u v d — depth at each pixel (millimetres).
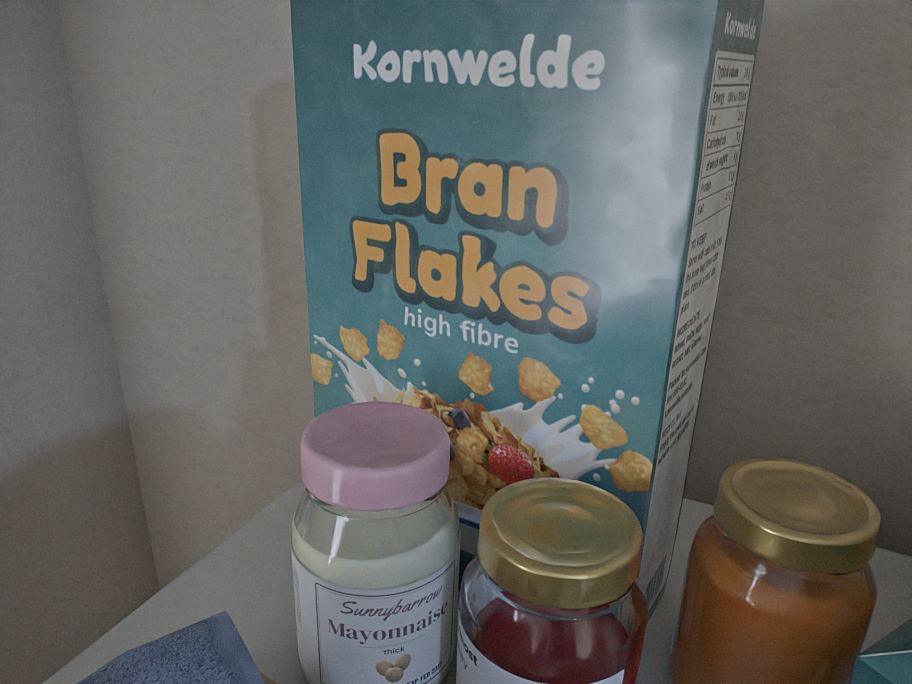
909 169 368
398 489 258
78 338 682
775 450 452
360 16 291
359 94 304
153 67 576
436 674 298
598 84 243
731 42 235
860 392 417
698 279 270
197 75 558
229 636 209
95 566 751
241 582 370
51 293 647
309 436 275
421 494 265
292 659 323
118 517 768
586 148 253
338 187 327
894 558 397
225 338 645
